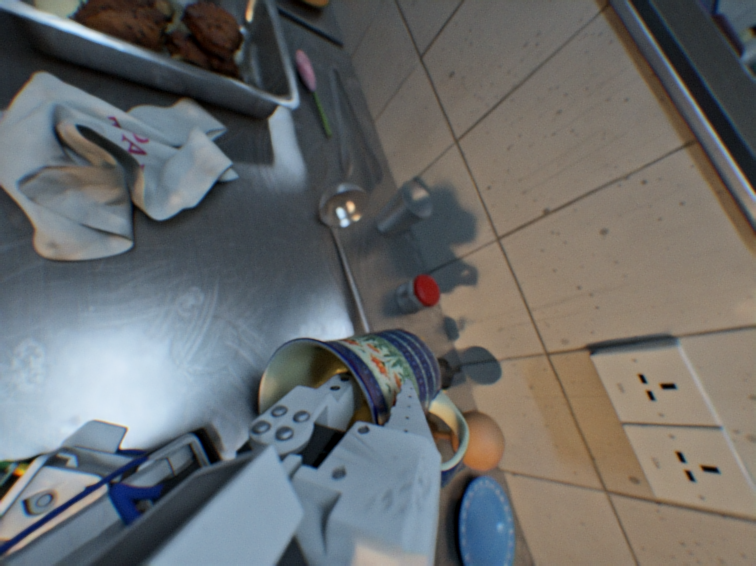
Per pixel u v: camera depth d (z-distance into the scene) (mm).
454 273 539
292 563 61
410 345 214
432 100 533
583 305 383
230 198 375
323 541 68
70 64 315
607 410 376
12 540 116
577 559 427
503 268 464
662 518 345
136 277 284
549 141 392
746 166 366
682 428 298
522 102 413
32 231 250
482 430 317
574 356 399
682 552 335
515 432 480
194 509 53
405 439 94
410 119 579
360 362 154
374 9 621
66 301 248
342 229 478
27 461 171
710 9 1536
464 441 171
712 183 286
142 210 308
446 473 146
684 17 352
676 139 301
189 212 337
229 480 58
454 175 514
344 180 524
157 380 266
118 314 266
